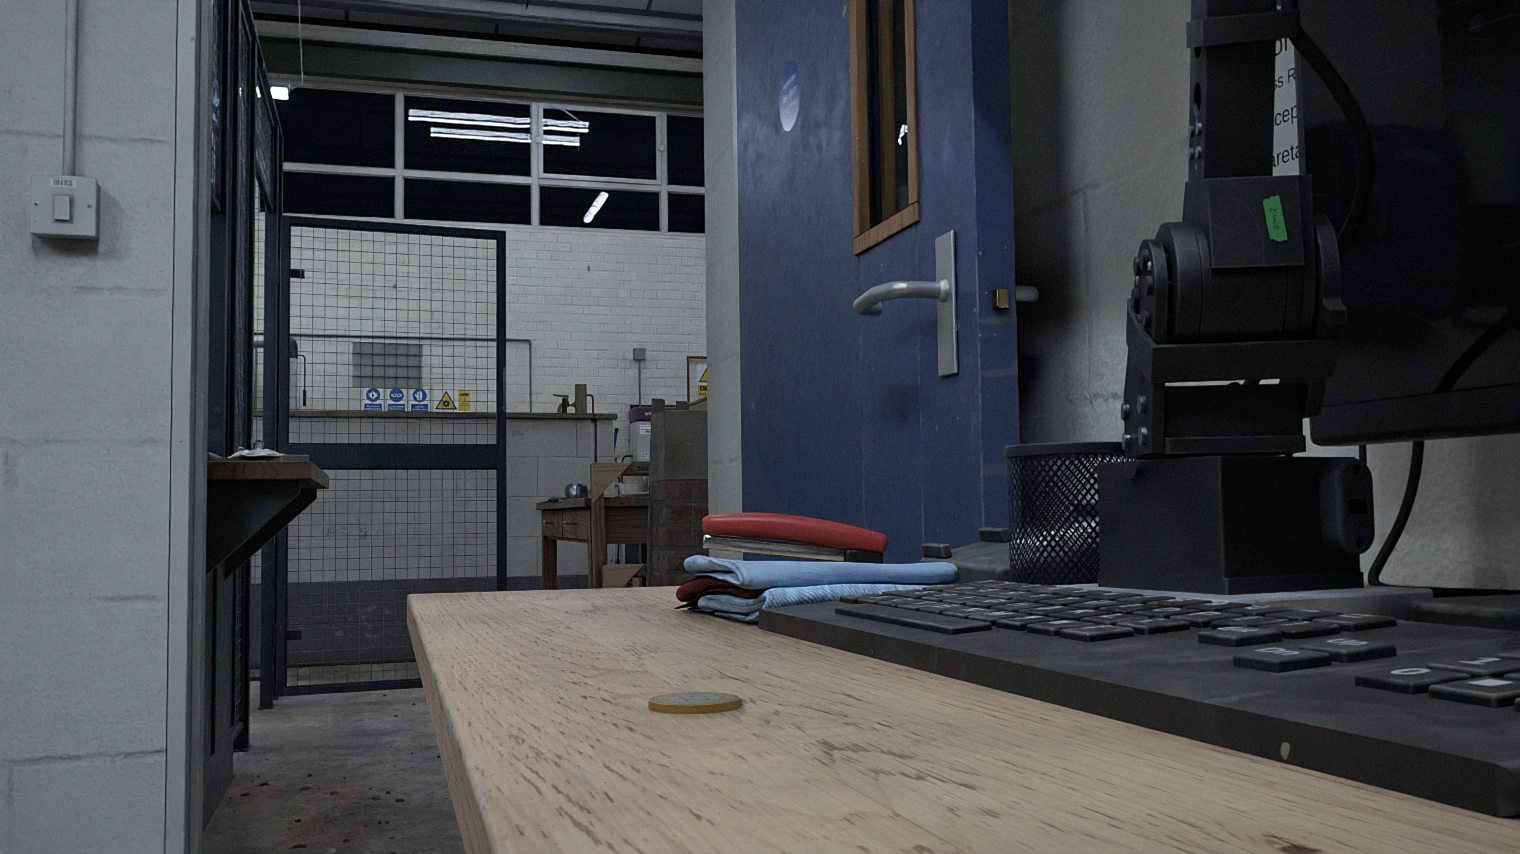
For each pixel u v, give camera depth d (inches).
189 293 75.33
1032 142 58.34
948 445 53.18
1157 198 48.92
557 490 288.50
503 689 17.13
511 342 416.93
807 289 70.95
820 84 68.98
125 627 73.23
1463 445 35.05
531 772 11.54
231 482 114.46
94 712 72.51
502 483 227.65
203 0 78.48
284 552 213.25
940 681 17.32
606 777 11.28
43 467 72.60
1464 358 26.17
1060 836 9.02
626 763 11.90
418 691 230.33
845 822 9.52
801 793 10.52
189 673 74.99
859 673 18.30
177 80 75.92
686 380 432.41
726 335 109.85
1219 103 24.05
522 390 416.91
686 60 439.75
